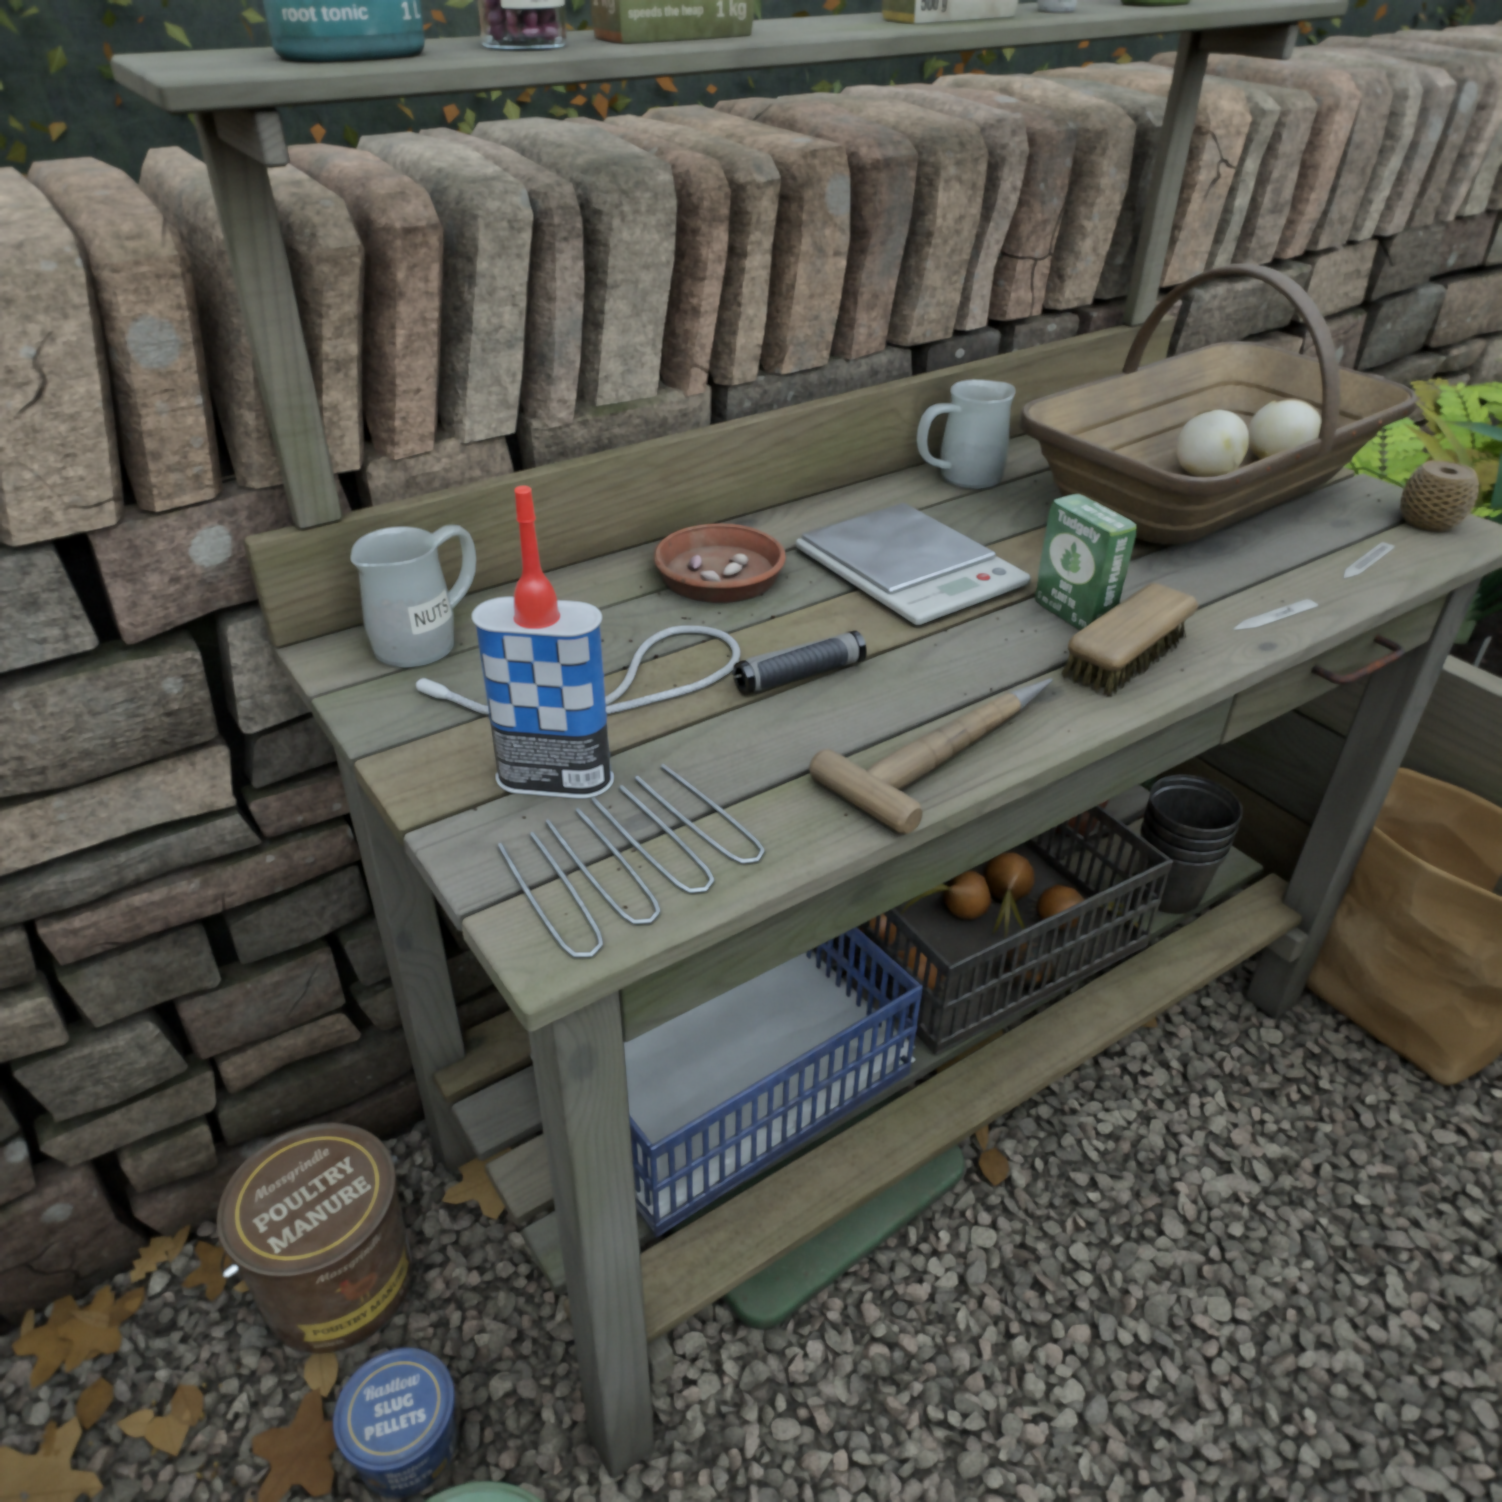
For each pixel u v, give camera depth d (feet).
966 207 4.847
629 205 4.067
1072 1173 5.569
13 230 3.316
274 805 4.460
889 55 3.627
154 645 3.937
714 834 3.228
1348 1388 4.845
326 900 4.819
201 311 3.829
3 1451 4.553
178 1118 4.941
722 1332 4.963
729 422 4.589
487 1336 4.931
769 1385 4.804
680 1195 4.529
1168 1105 5.884
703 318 4.402
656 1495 4.496
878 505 4.921
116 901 4.280
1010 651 4.008
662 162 4.164
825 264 4.588
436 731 3.622
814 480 4.941
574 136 4.352
